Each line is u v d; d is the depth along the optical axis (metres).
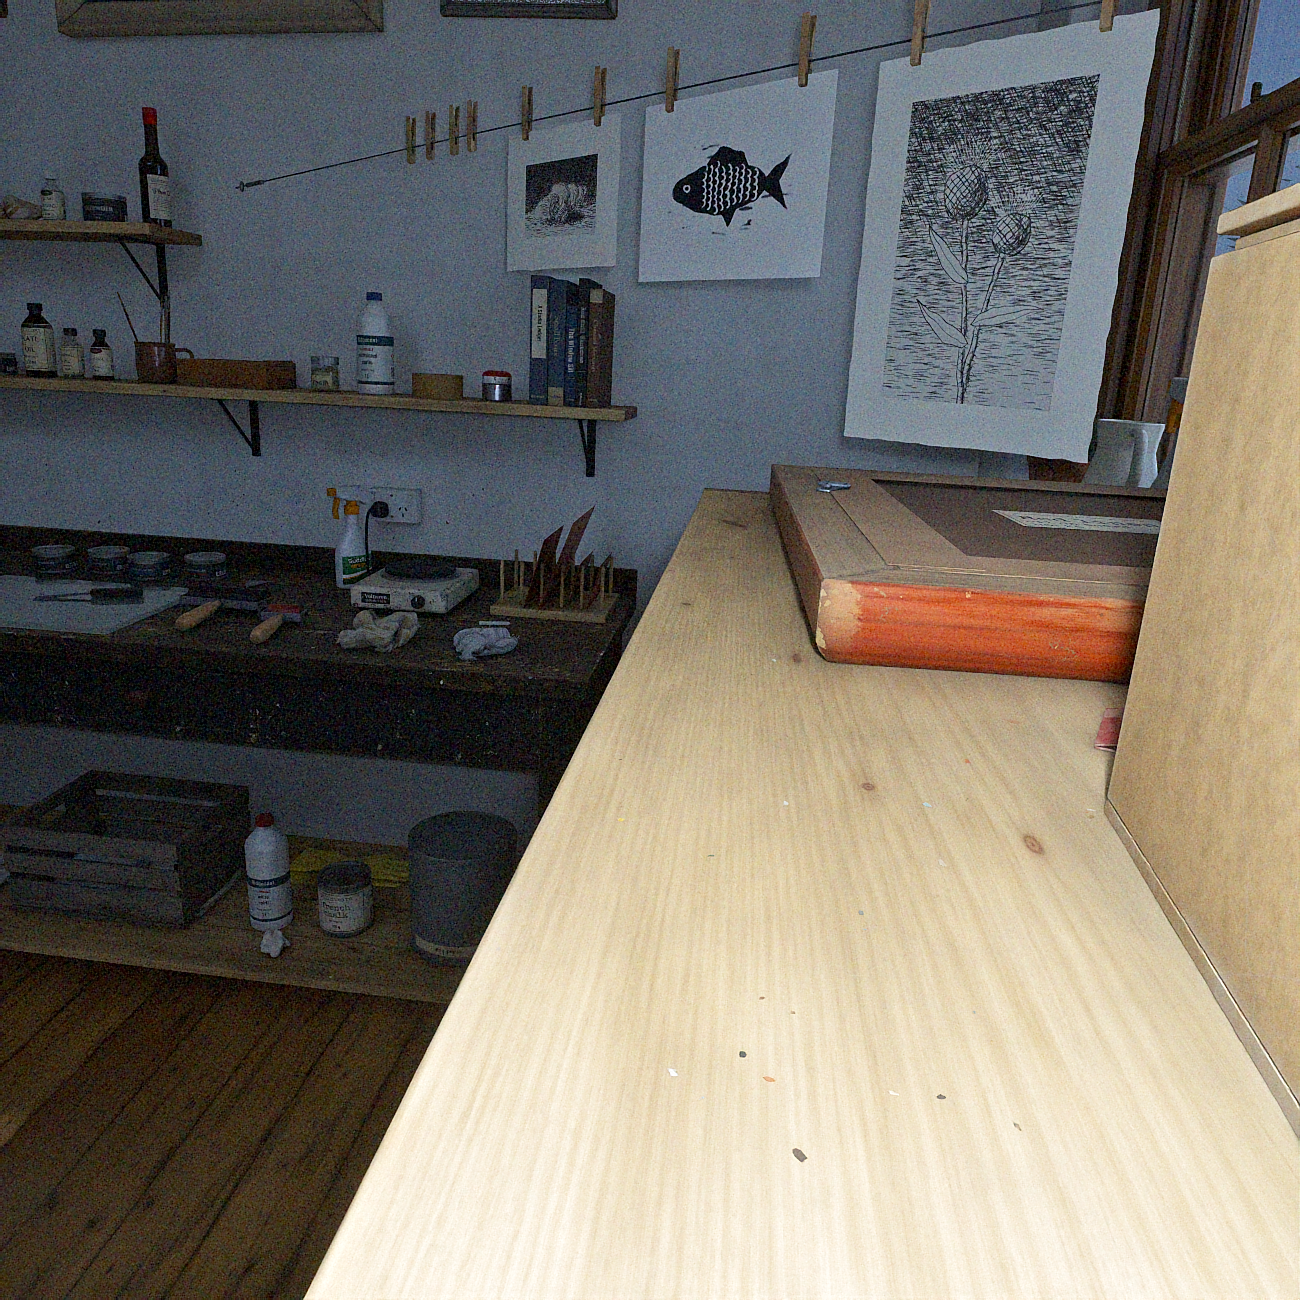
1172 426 1.256
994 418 0.966
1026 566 0.357
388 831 2.515
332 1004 2.149
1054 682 0.325
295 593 2.095
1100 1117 0.132
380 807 2.498
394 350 2.172
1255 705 0.155
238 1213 1.612
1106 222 0.860
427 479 2.246
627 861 0.194
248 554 2.303
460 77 2.002
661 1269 0.106
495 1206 0.113
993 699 0.304
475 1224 0.111
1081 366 0.897
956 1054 0.143
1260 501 0.160
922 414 1.022
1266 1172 0.123
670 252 1.237
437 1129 0.124
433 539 2.285
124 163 2.119
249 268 2.155
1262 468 0.161
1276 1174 0.123
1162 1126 0.131
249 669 1.688
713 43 1.936
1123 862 0.204
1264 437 0.161
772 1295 0.104
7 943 1.968
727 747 0.255
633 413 2.087
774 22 1.914
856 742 0.263
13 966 2.207
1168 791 0.188
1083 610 0.314
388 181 2.074
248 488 2.297
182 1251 1.536
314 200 2.100
